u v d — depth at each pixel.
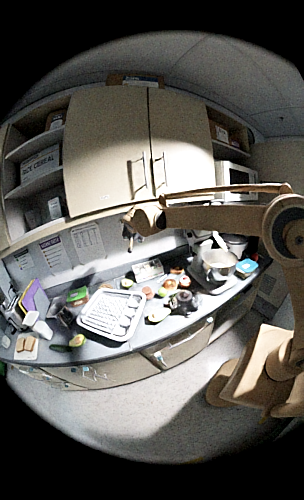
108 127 0.310
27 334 0.245
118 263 0.898
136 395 0.548
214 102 0.704
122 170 0.429
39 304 0.433
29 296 0.359
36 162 0.244
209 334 0.816
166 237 1.039
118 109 0.280
